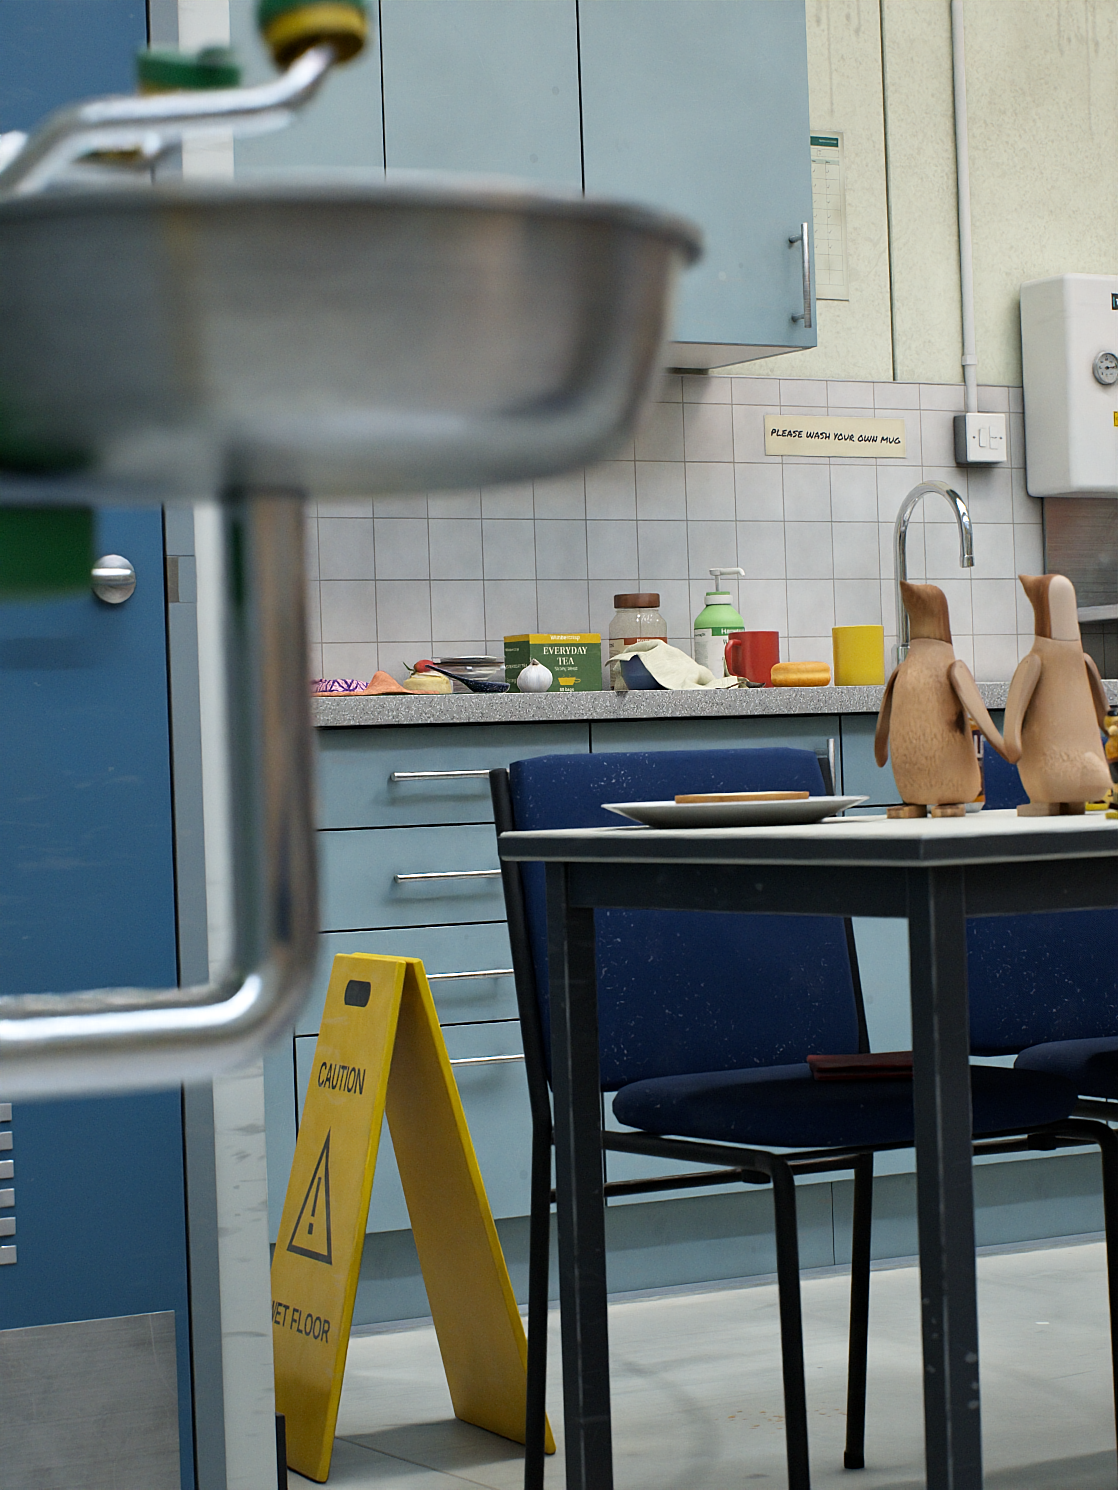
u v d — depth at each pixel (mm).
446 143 5311
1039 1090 3467
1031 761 3330
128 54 3753
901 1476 3860
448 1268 4180
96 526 1111
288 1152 4847
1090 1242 5632
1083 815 3316
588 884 3385
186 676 3770
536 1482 3674
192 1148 3761
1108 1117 3692
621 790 3756
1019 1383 4401
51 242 1035
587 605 5788
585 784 3733
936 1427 2912
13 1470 3648
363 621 5572
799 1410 3292
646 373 1130
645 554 5849
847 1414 3914
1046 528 6276
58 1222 3682
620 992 3702
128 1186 3724
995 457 6181
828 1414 4239
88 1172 3701
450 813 4992
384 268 1037
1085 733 3327
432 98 5300
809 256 5654
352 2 1116
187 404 1040
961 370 6213
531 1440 3670
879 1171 5365
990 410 6232
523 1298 5110
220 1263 3784
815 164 6054
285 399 1041
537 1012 3666
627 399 1121
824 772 3930
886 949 5382
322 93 5203
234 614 1156
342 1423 4287
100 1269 3705
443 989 4979
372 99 5247
